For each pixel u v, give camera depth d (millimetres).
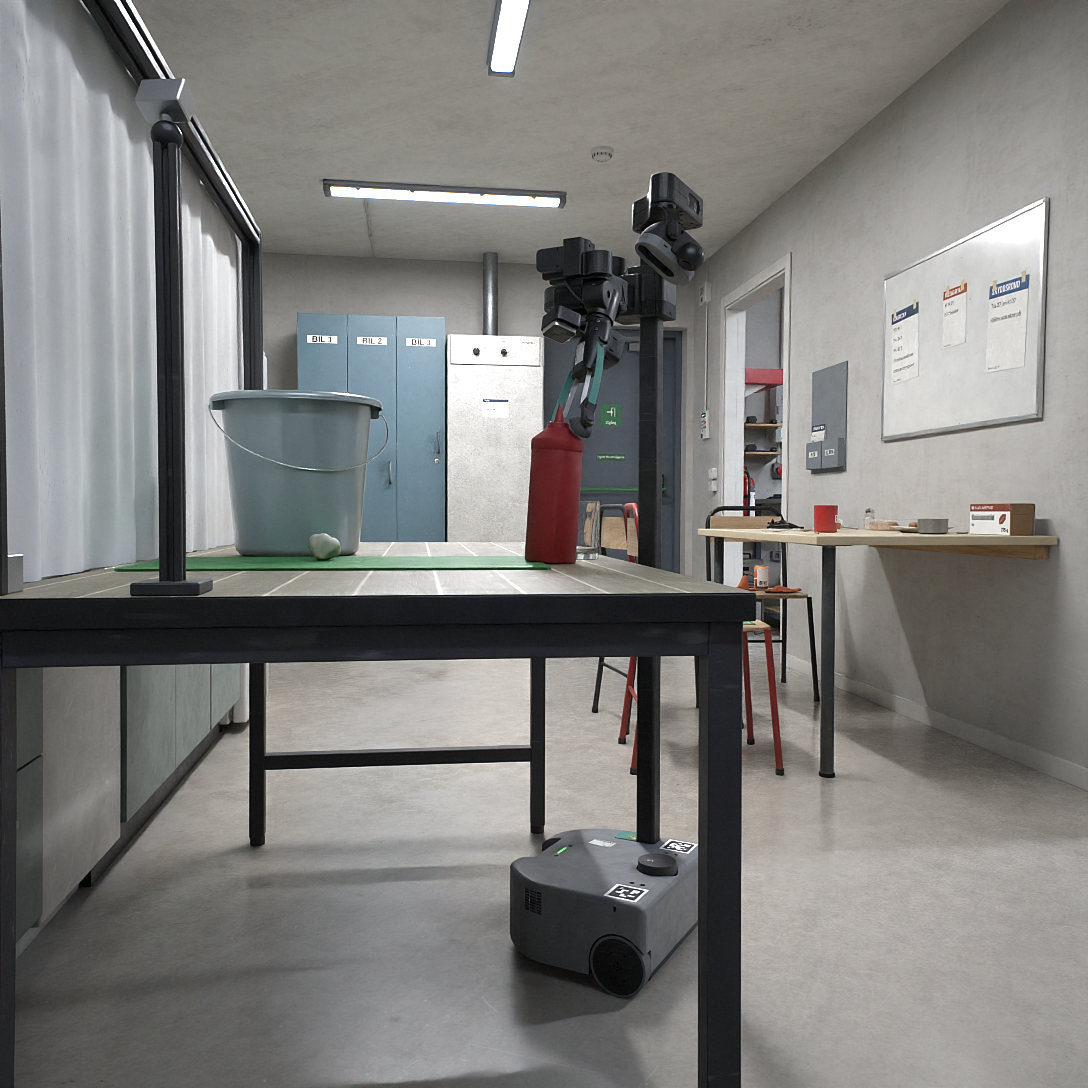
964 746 3392
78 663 880
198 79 3864
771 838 2420
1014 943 1856
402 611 905
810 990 1662
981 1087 1398
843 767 3096
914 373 3820
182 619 880
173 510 906
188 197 1825
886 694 4043
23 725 1556
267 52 3631
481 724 3682
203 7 3322
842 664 4476
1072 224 2954
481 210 5472
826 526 3384
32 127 1110
